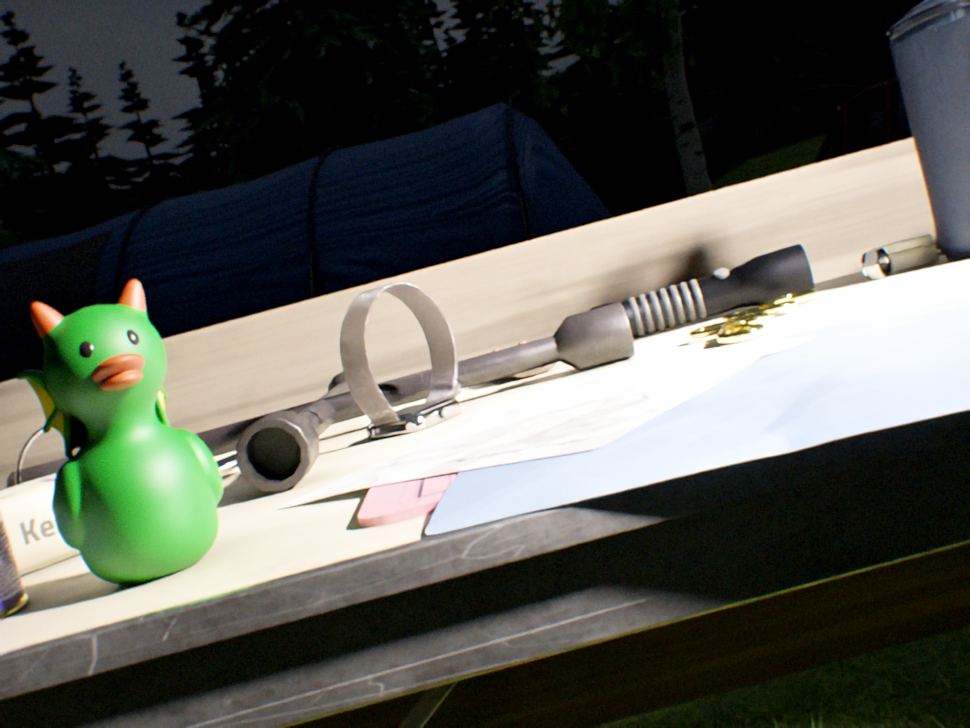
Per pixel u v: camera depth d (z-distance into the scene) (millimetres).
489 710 995
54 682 332
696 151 15826
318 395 980
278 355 978
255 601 332
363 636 341
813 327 606
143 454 381
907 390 354
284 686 341
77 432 399
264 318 977
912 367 385
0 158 13730
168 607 337
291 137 19875
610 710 997
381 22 21121
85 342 373
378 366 980
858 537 342
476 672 342
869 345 467
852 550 342
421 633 341
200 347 977
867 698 1835
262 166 19902
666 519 333
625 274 980
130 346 378
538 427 474
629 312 804
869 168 979
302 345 978
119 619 340
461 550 332
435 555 332
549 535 333
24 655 332
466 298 979
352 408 688
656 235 979
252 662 341
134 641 332
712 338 688
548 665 994
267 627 335
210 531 392
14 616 391
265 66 20358
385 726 994
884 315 570
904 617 997
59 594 410
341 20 19939
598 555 341
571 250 978
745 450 335
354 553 345
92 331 375
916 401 339
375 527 377
